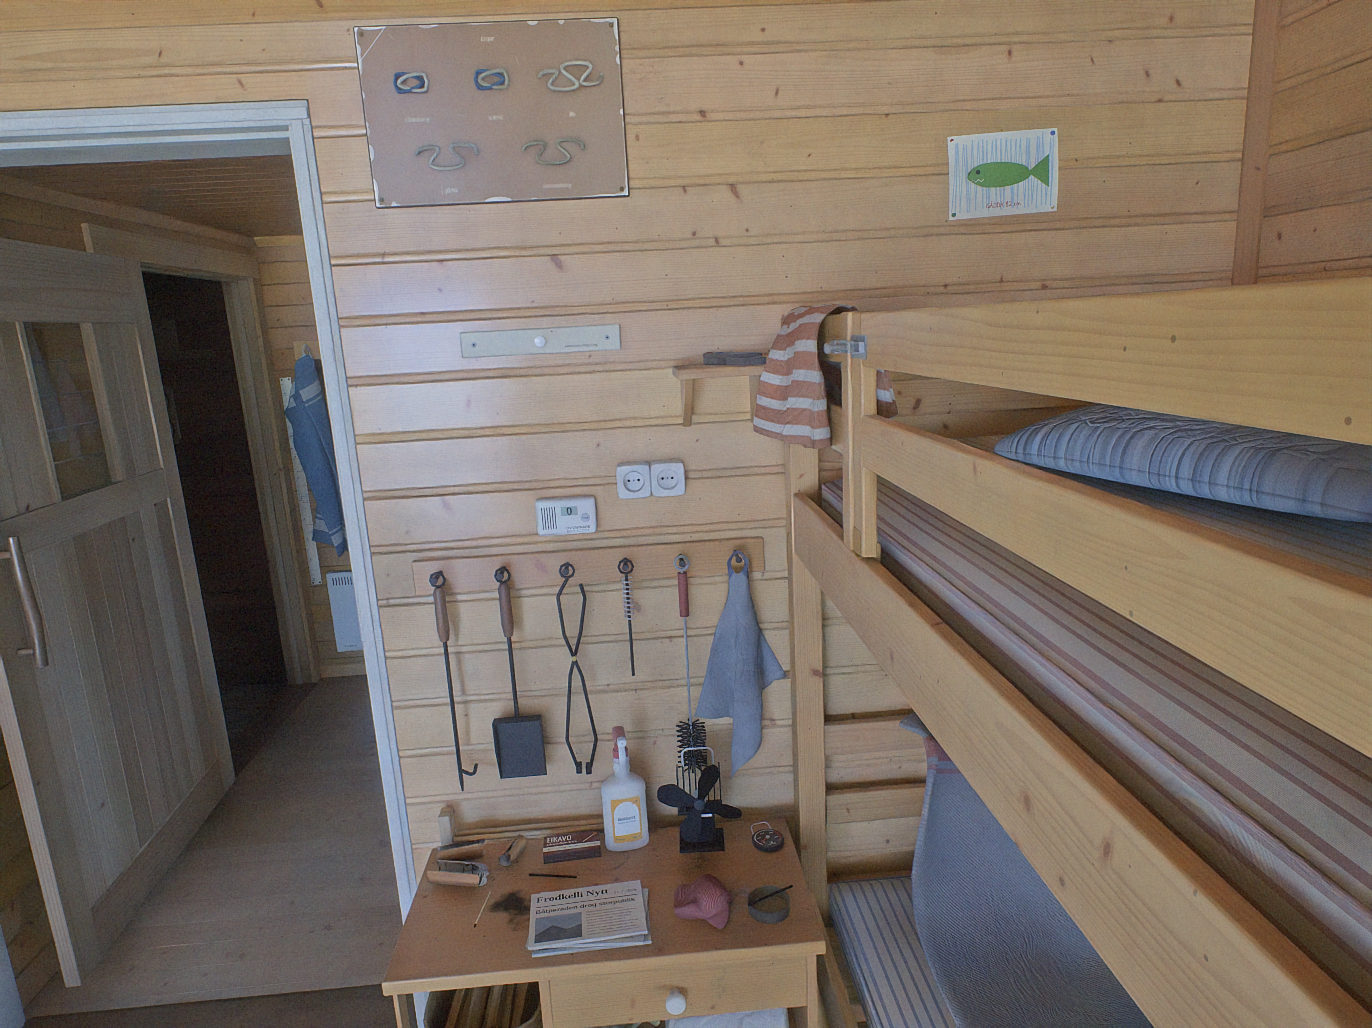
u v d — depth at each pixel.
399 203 1.540
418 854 1.833
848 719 1.835
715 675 1.760
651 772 1.829
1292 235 1.563
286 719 3.799
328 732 3.650
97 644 2.370
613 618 1.749
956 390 1.633
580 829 1.777
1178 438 0.916
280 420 3.971
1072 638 0.774
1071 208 1.633
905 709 1.840
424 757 1.787
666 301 1.622
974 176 1.604
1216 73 1.598
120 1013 2.144
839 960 1.962
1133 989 0.550
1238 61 1.596
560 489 1.684
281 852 2.799
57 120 1.477
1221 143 1.626
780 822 1.767
